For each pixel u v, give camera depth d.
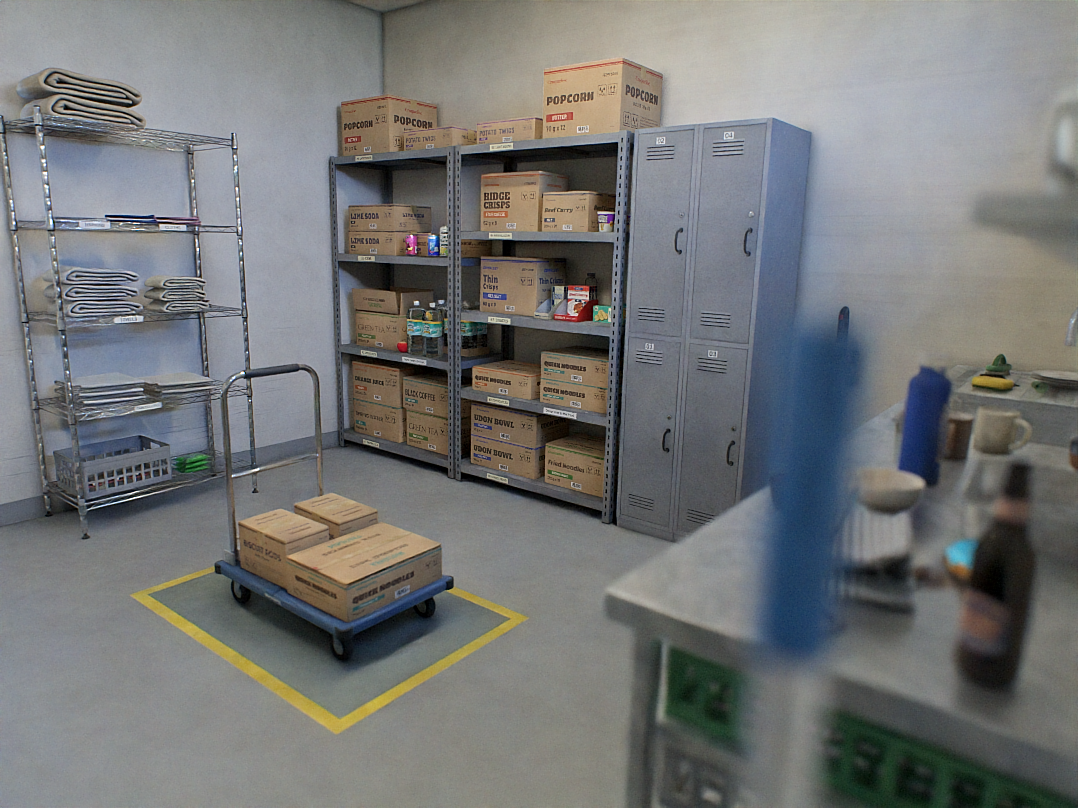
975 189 2.798
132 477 3.553
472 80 4.229
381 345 4.520
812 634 0.234
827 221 3.146
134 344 3.724
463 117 4.313
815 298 3.225
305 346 4.517
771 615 0.239
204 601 2.715
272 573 2.514
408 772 1.864
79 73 3.040
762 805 0.253
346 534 2.644
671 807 1.002
